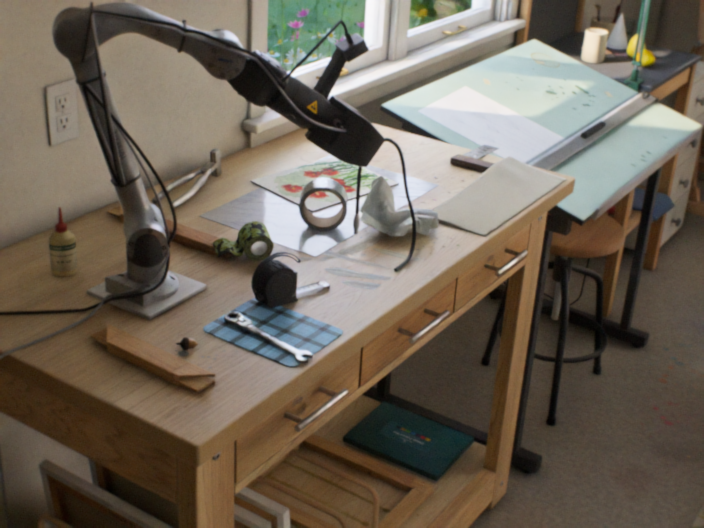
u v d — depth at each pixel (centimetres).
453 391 324.2
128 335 165.3
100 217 208.7
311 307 180.7
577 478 288.8
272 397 156.8
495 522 270.6
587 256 292.7
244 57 165.0
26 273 185.9
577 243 294.9
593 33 351.4
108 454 163.5
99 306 174.3
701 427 314.2
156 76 215.9
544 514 274.5
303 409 174.3
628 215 357.4
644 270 408.0
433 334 210.4
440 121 272.9
